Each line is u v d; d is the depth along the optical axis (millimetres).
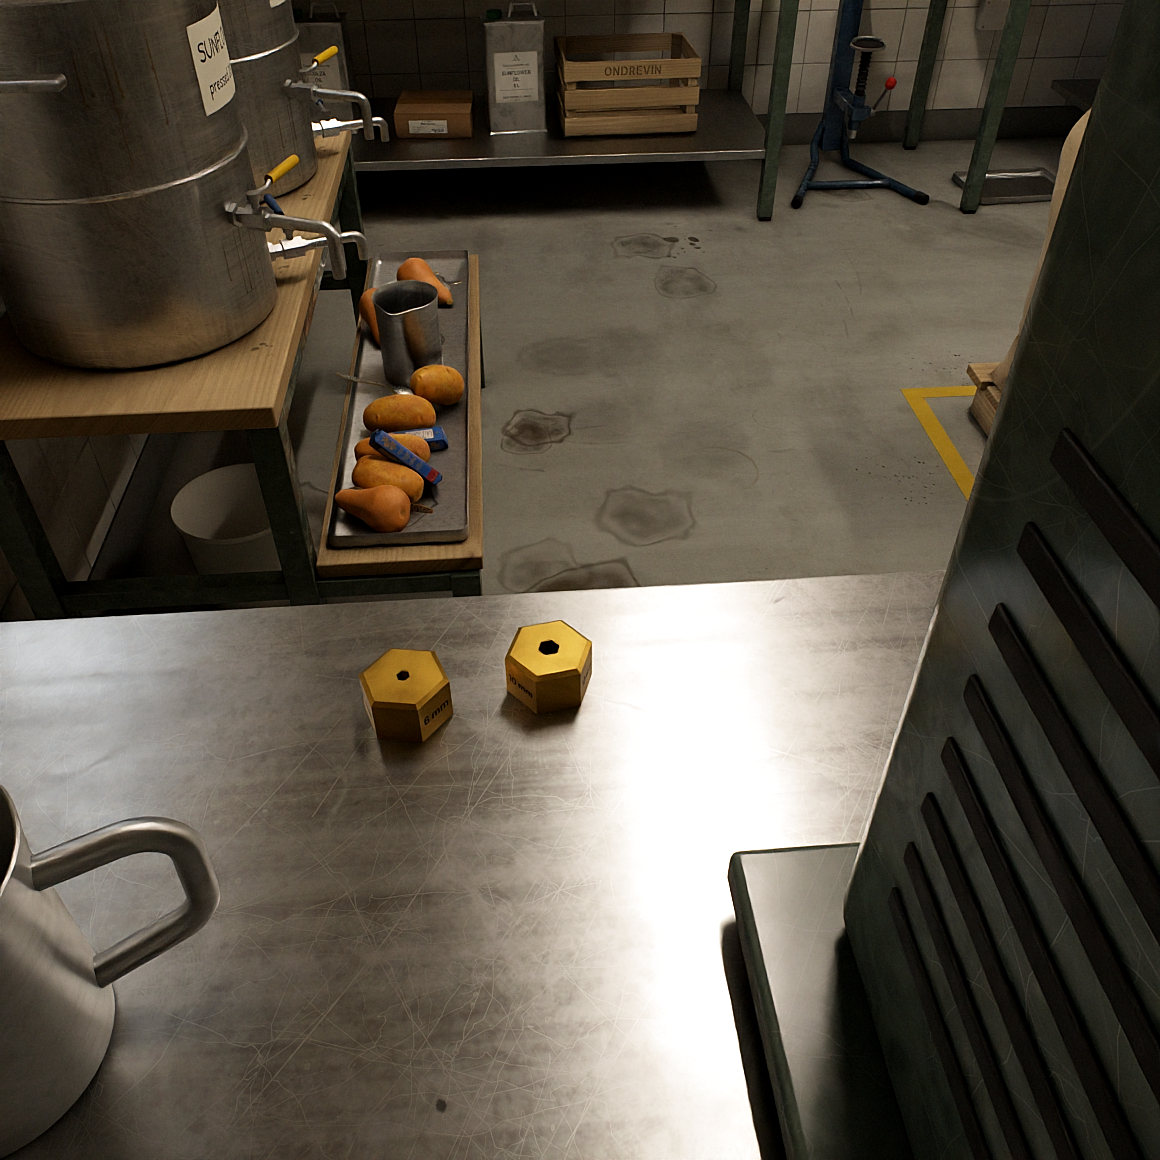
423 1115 335
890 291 2625
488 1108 337
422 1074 345
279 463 1242
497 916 389
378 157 2795
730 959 376
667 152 2821
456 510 1449
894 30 3230
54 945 313
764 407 2211
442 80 3220
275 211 1397
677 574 1802
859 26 3213
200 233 1183
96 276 1152
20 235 1126
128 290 1171
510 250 2814
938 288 2637
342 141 1845
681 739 453
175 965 374
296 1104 338
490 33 2757
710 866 405
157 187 1119
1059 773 196
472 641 499
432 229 2921
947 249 2815
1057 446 188
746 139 2898
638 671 484
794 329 2474
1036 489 199
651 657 491
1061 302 186
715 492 1982
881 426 2155
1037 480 198
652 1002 363
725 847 411
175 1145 328
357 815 423
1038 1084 208
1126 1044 179
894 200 3077
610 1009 362
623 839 414
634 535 1884
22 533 1280
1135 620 169
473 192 3129
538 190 3140
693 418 2179
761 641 499
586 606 518
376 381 1713
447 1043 353
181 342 1233
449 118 2873
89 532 1659
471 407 1658
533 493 1981
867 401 2229
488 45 2776
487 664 487
